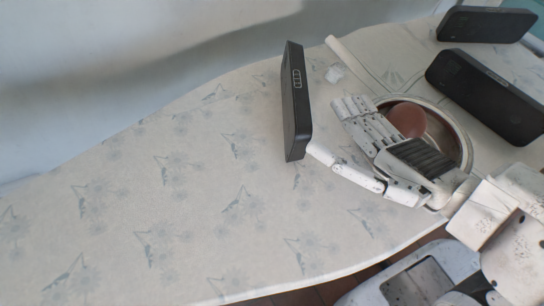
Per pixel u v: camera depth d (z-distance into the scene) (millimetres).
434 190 350
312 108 562
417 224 465
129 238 403
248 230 428
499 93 544
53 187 427
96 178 441
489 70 556
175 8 686
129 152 470
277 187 469
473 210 330
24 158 786
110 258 388
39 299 356
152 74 784
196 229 420
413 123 482
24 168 808
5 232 389
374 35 699
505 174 313
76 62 669
